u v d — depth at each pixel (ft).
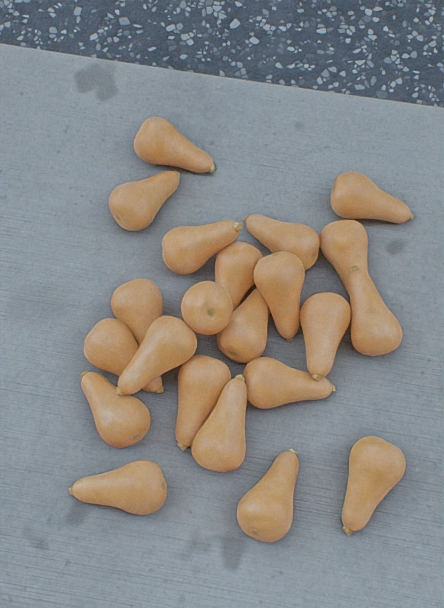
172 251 3.673
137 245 3.904
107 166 4.067
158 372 3.441
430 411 3.604
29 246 3.899
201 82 4.258
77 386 3.640
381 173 4.058
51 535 3.400
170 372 3.666
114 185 4.026
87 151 4.099
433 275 3.851
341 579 3.340
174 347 3.403
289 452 3.458
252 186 4.028
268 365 3.461
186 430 3.463
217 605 3.301
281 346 3.715
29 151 4.097
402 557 3.374
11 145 4.109
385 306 3.603
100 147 4.108
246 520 3.254
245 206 3.986
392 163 4.080
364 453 3.336
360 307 3.575
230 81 4.262
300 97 4.226
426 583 3.337
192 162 3.962
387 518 3.431
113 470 3.374
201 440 3.347
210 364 3.460
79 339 3.724
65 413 3.594
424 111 4.195
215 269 3.731
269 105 4.207
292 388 3.475
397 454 3.337
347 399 3.623
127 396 3.457
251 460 3.519
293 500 3.457
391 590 3.326
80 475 3.493
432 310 3.784
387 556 3.375
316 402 3.617
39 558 3.366
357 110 4.197
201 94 4.230
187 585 3.329
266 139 4.130
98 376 3.558
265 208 3.982
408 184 4.035
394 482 3.346
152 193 3.827
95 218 3.957
